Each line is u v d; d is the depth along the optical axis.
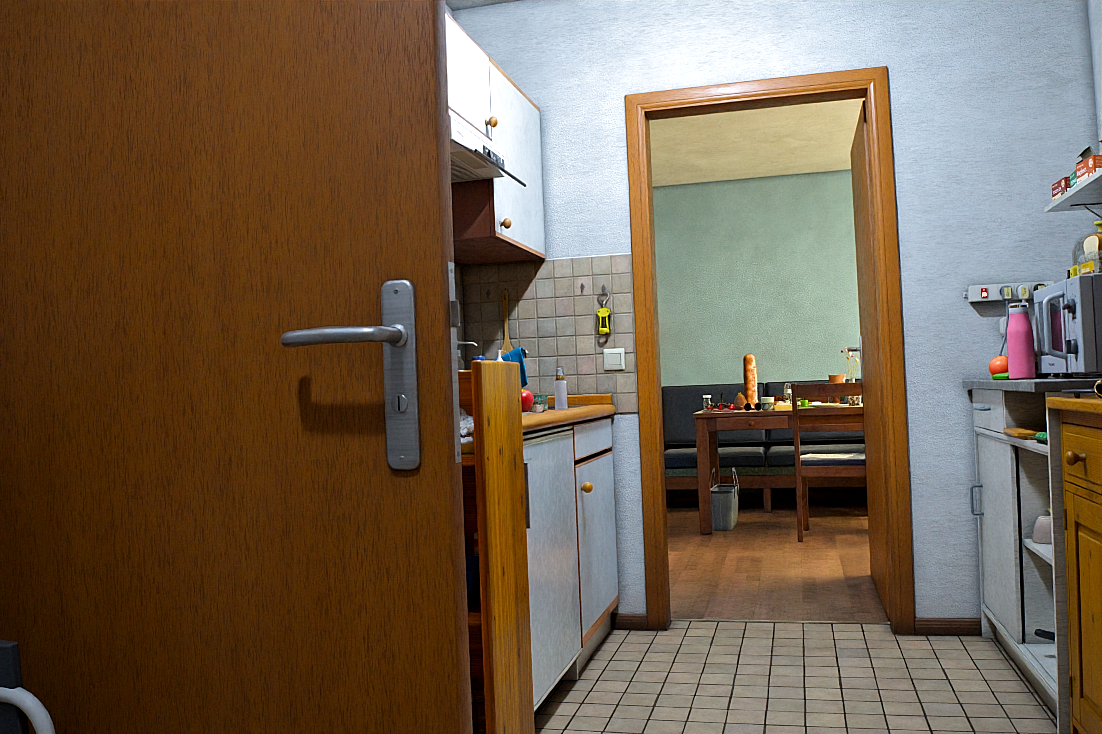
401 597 1.059
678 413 7.002
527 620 2.233
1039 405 2.646
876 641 3.157
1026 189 3.143
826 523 5.772
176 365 1.153
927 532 3.211
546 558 2.523
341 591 1.081
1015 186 3.153
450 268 1.074
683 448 6.913
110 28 1.192
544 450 2.554
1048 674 2.364
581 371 3.532
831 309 6.855
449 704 1.040
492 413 2.050
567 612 2.718
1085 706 2.012
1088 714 1.990
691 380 7.113
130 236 1.176
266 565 1.111
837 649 3.088
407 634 1.056
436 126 1.054
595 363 3.520
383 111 1.073
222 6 1.141
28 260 1.226
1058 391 2.192
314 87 1.100
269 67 1.119
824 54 3.323
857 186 3.938
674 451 6.634
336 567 1.083
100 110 1.194
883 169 3.252
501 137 3.083
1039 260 3.130
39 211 1.222
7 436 1.233
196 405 1.143
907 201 3.244
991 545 2.971
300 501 1.098
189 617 1.143
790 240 6.938
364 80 1.081
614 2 3.525
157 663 1.157
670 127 5.537
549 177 3.581
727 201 7.062
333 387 1.087
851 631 3.303
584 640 2.907
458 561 1.057
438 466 1.047
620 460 3.494
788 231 6.942
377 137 1.075
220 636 1.129
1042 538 2.556
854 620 3.446
